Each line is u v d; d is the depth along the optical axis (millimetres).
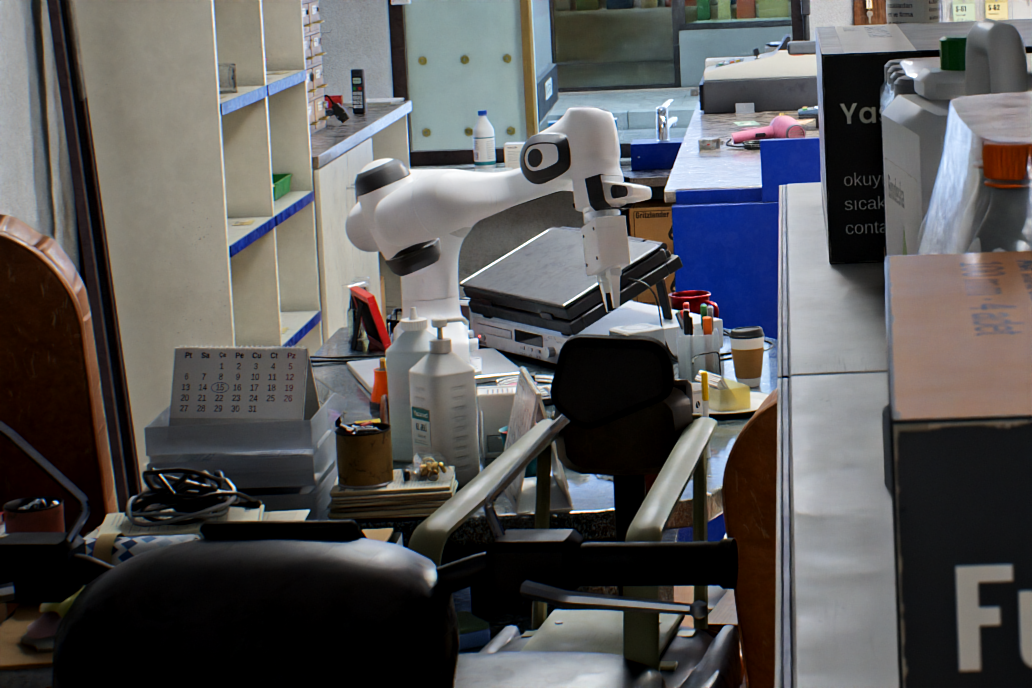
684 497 4027
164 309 6620
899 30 2806
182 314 6623
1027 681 761
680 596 4627
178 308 6621
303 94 7770
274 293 7226
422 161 10135
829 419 1783
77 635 1901
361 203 4760
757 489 3633
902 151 1715
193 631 1872
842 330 2131
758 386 4887
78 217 6314
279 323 7235
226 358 4058
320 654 1852
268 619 1873
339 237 8120
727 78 8520
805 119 8172
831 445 1701
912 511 756
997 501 756
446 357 4137
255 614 1878
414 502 3960
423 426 4133
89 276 6329
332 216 8012
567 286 5156
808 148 6357
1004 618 759
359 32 9987
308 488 4058
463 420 4138
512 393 4294
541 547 1959
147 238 6600
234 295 7224
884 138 1796
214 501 3549
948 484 755
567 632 3089
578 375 1940
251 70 7161
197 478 3607
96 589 1935
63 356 4167
